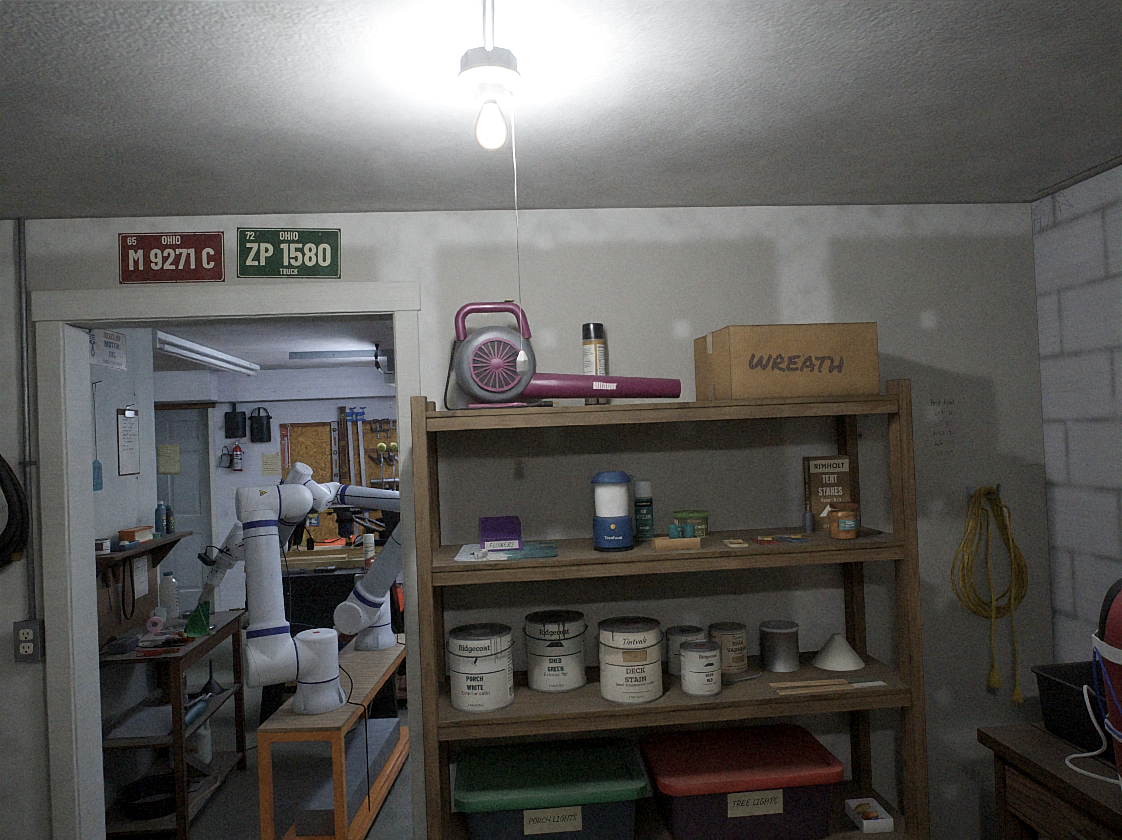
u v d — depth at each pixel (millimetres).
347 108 1670
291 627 4712
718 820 2147
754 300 2545
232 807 3689
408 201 2351
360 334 5292
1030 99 1758
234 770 4111
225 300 2386
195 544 7896
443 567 2049
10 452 2342
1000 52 1523
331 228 2435
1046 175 2331
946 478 2587
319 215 2434
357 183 2165
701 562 2110
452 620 2442
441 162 2026
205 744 3957
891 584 2563
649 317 2515
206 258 2401
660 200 2446
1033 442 2615
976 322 2607
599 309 2501
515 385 2225
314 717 3014
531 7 1301
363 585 3800
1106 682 1162
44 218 2357
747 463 2531
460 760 2320
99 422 3615
